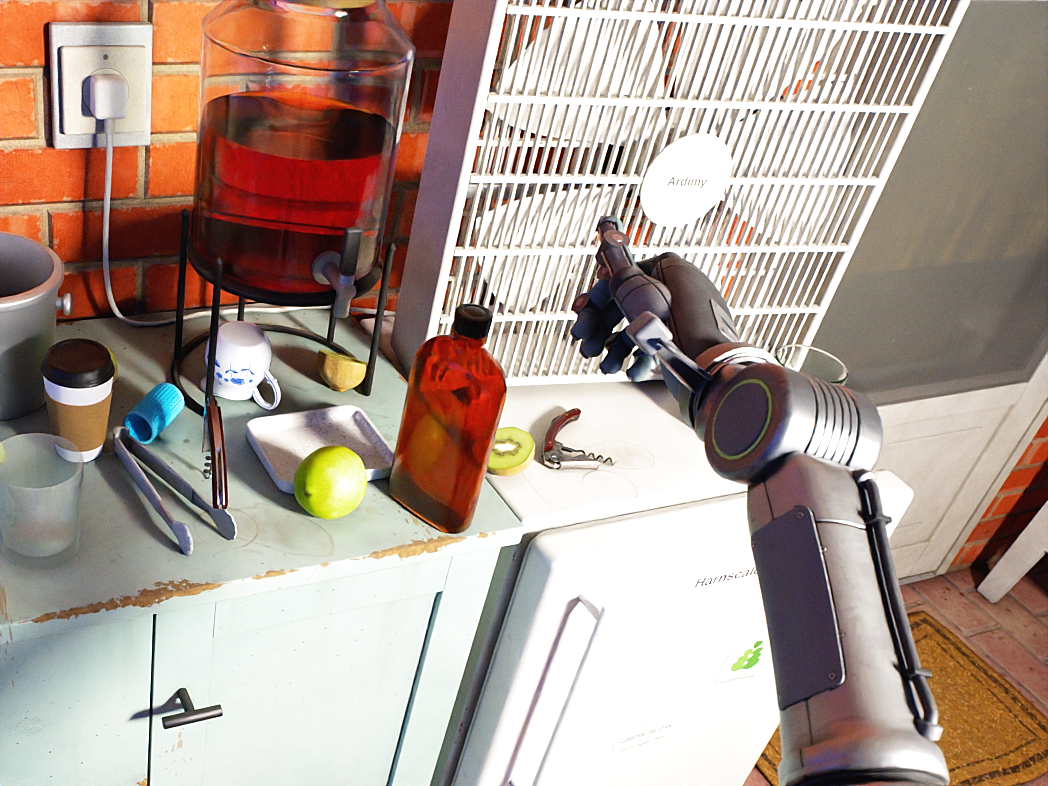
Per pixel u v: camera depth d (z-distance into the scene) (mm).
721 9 1095
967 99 1596
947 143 1639
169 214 1238
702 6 1093
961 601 2449
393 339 1307
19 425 1110
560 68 1086
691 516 1160
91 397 1018
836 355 1864
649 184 1145
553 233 1202
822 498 609
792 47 1093
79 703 1017
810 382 642
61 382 1003
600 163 1120
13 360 1067
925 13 1139
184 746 1117
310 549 1017
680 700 1347
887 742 535
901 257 1765
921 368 1980
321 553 1014
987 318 1958
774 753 2039
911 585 2474
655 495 1175
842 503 607
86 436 1048
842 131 1218
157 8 1093
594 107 1078
